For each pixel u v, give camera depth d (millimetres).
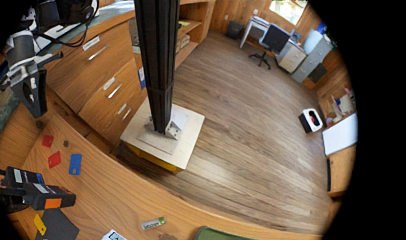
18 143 206
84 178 226
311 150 1076
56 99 322
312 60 1231
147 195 224
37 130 278
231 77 1542
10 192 65
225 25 2272
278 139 1134
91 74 416
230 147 1074
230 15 1975
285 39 1091
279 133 1172
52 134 266
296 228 632
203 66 1604
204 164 998
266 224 723
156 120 479
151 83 296
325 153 1048
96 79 456
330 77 1272
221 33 2429
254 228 186
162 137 578
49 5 81
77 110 429
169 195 227
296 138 1154
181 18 1440
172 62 272
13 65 69
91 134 599
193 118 644
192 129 615
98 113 569
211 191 896
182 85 1393
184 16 1416
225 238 179
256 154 1047
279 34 1105
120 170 243
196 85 1407
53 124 281
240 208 821
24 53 77
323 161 987
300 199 789
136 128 603
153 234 187
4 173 92
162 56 210
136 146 562
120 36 438
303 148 1088
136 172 860
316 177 886
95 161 246
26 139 237
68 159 241
